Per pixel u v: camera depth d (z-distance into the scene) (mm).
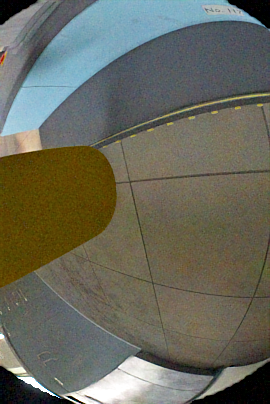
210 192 282
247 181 233
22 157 109
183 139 282
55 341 787
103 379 448
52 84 175
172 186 326
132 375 507
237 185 247
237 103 191
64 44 100
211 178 273
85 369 539
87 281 747
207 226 304
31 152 115
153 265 426
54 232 134
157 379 427
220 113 226
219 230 290
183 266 367
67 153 145
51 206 133
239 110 203
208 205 291
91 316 1034
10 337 663
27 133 689
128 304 589
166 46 122
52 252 131
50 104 236
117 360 642
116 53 148
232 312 307
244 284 274
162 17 81
